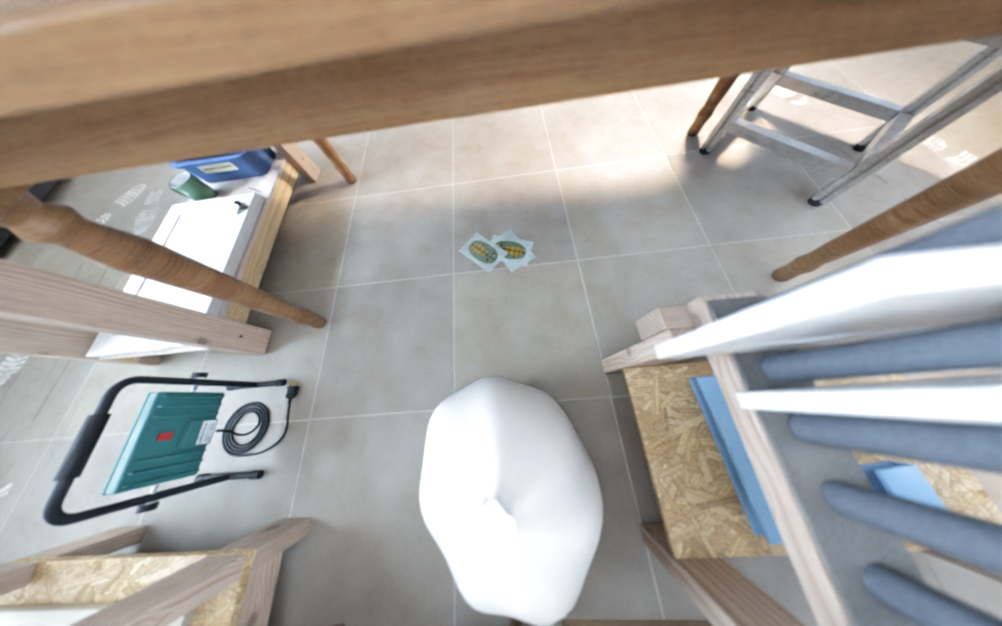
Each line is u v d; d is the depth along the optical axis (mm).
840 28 222
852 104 887
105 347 729
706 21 211
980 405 147
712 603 364
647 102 1179
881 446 221
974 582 502
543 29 209
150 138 266
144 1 110
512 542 257
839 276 145
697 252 848
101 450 787
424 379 773
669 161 1021
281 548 574
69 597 507
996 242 160
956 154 897
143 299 591
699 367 581
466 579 314
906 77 1072
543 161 1095
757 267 806
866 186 883
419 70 228
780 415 303
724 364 345
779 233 845
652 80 249
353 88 237
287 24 119
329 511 661
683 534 471
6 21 117
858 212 846
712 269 819
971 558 182
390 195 1108
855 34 227
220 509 689
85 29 116
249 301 634
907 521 210
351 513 654
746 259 821
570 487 365
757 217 878
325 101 246
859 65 1132
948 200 459
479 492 311
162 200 1260
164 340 632
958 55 1093
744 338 224
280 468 714
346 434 732
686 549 462
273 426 763
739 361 330
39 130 251
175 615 398
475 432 379
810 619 504
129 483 526
